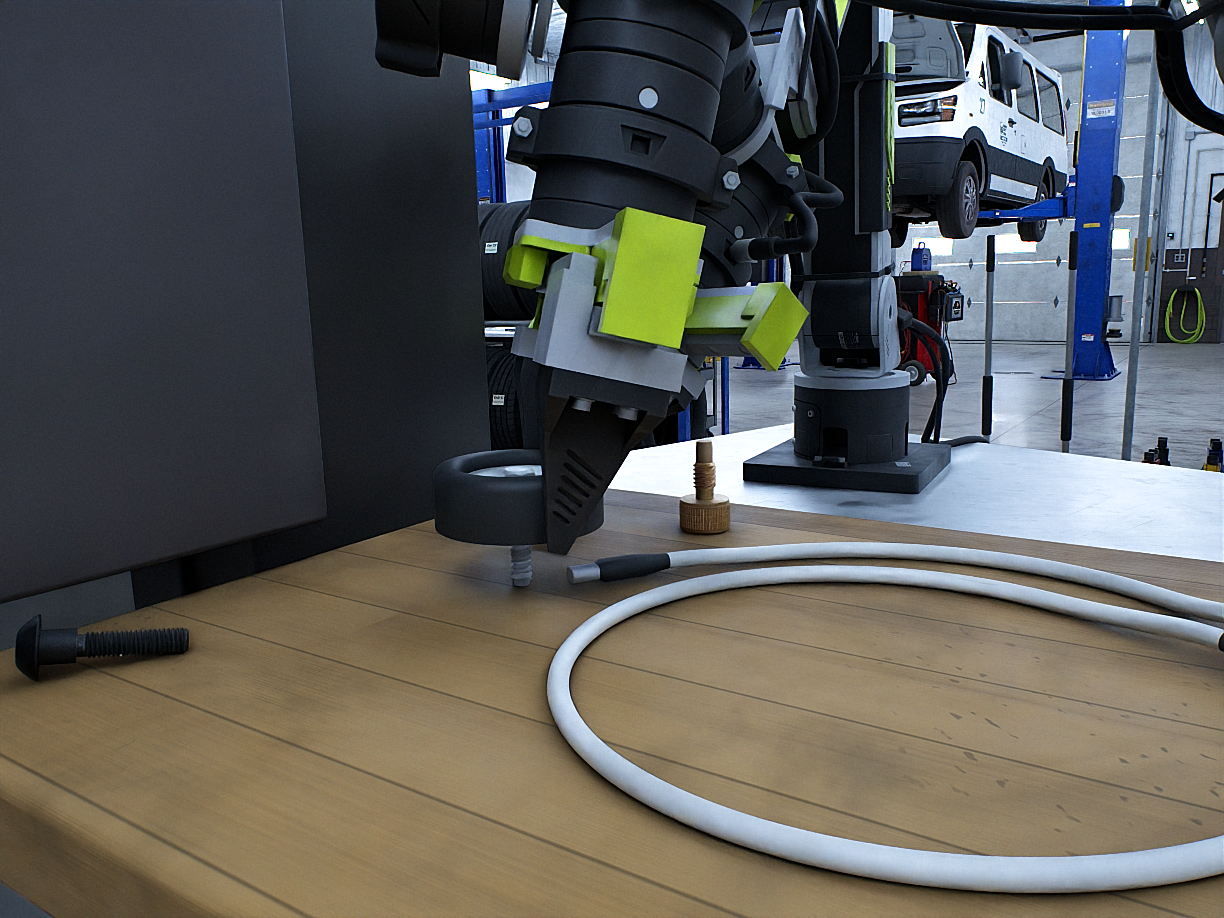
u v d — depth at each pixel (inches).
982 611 12.20
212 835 7.69
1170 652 10.77
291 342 14.47
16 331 11.44
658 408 10.98
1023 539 15.36
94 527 12.38
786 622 12.00
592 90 12.04
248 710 9.93
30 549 11.79
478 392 21.05
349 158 17.66
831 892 6.77
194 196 13.05
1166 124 536.92
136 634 11.24
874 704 9.67
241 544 16.88
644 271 9.69
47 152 11.54
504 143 575.38
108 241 12.20
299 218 14.40
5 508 11.52
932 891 6.75
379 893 6.90
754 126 18.07
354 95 17.64
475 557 15.18
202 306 13.28
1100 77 376.58
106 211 12.15
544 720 9.51
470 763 8.71
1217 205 530.72
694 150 12.18
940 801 7.89
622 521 17.16
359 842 7.53
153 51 12.44
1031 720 9.25
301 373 14.66
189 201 13.00
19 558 11.69
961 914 6.51
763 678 10.36
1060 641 11.16
